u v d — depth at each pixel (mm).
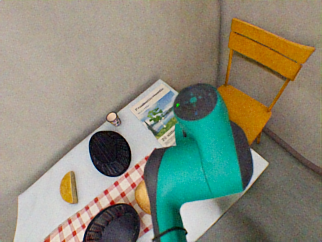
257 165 578
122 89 797
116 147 667
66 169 735
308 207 1028
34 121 600
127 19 612
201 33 919
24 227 641
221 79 1338
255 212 1081
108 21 572
